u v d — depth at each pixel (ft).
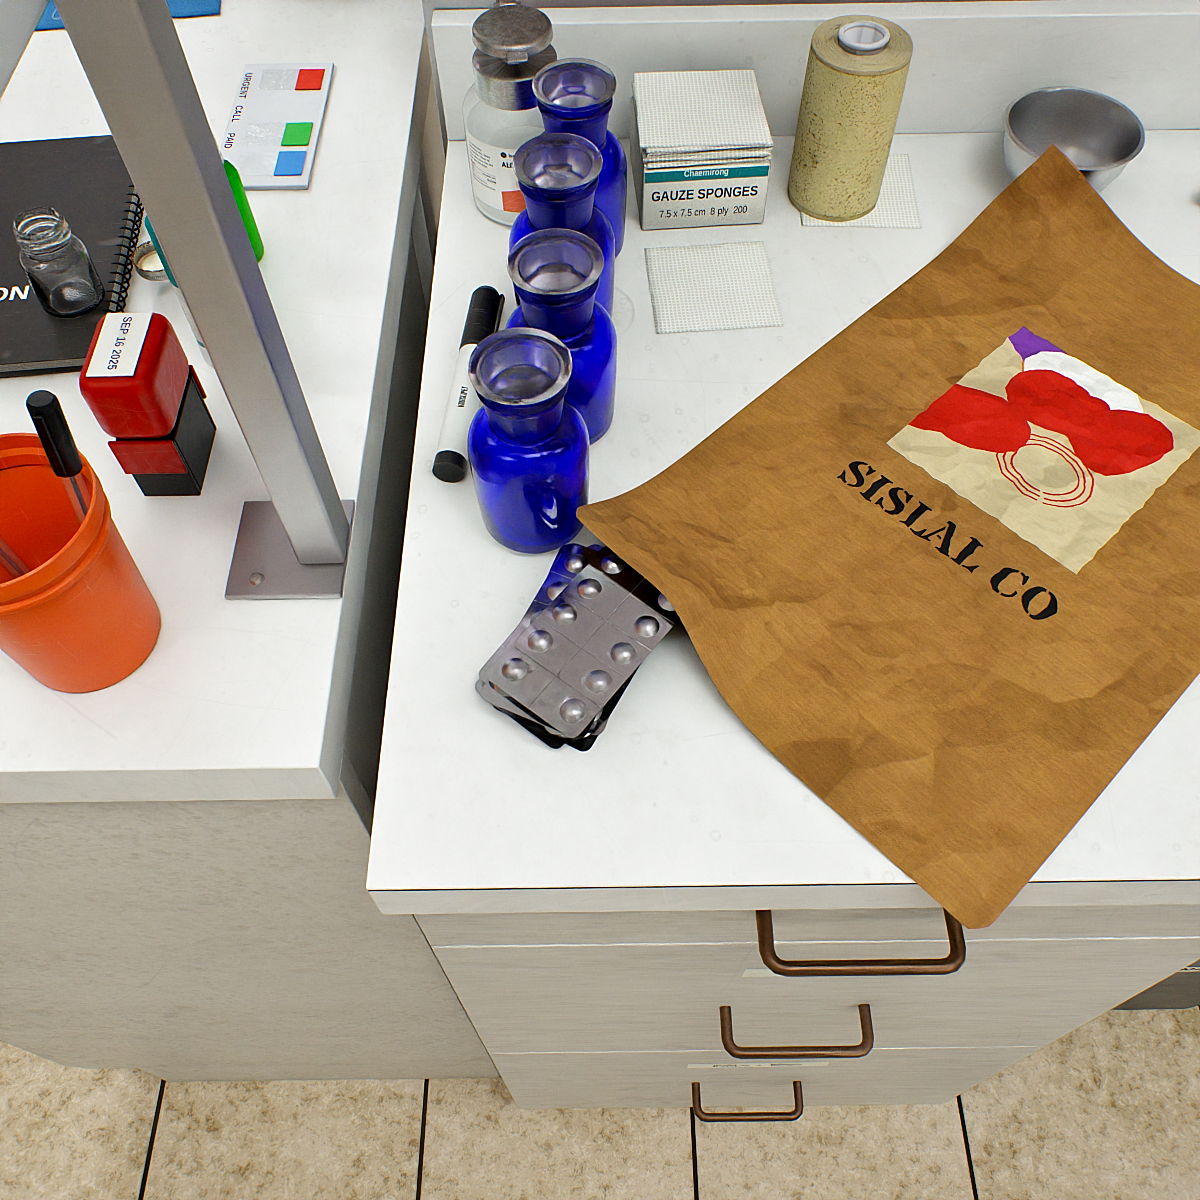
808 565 1.770
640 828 1.534
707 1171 3.975
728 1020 2.413
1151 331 2.053
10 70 0.932
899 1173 3.966
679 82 2.182
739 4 2.216
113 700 1.653
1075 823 1.525
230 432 1.944
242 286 1.284
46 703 1.652
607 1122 4.067
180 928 2.400
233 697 1.654
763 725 1.599
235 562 1.774
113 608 1.552
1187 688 1.646
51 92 2.517
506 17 1.991
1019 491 1.845
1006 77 2.287
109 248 2.159
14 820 1.845
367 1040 3.493
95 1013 3.118
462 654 1.691
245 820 1.855
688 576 1.678
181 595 1.756
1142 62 2.262
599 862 1.508
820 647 1.686
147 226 1.772
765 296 2.117
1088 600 1.725
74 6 0.998
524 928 1.894
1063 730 1.602
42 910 2.278
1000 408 1.951
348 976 2.781
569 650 1.595
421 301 2.784
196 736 1.619
